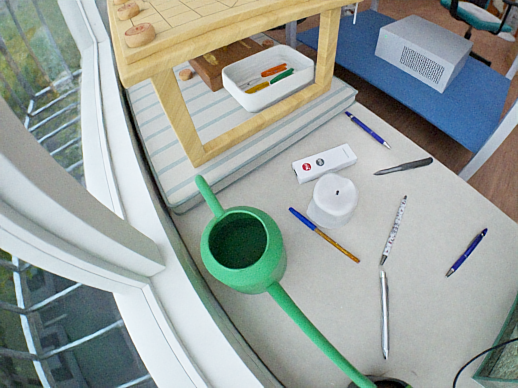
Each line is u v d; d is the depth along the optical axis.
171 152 0.428
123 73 0.216
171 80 0.284
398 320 0.252
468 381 0.152
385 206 0.394
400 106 1.239
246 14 0.294
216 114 0.503
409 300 0.272
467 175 0.744
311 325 0.195
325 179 0.361
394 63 1.107
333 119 0.553
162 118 0.494
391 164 0.460
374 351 0.223
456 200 0.388
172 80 0.285
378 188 0.422
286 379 0.201
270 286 0.269
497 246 0.307
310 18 2.078
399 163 0.460
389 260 0.323
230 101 0.533
